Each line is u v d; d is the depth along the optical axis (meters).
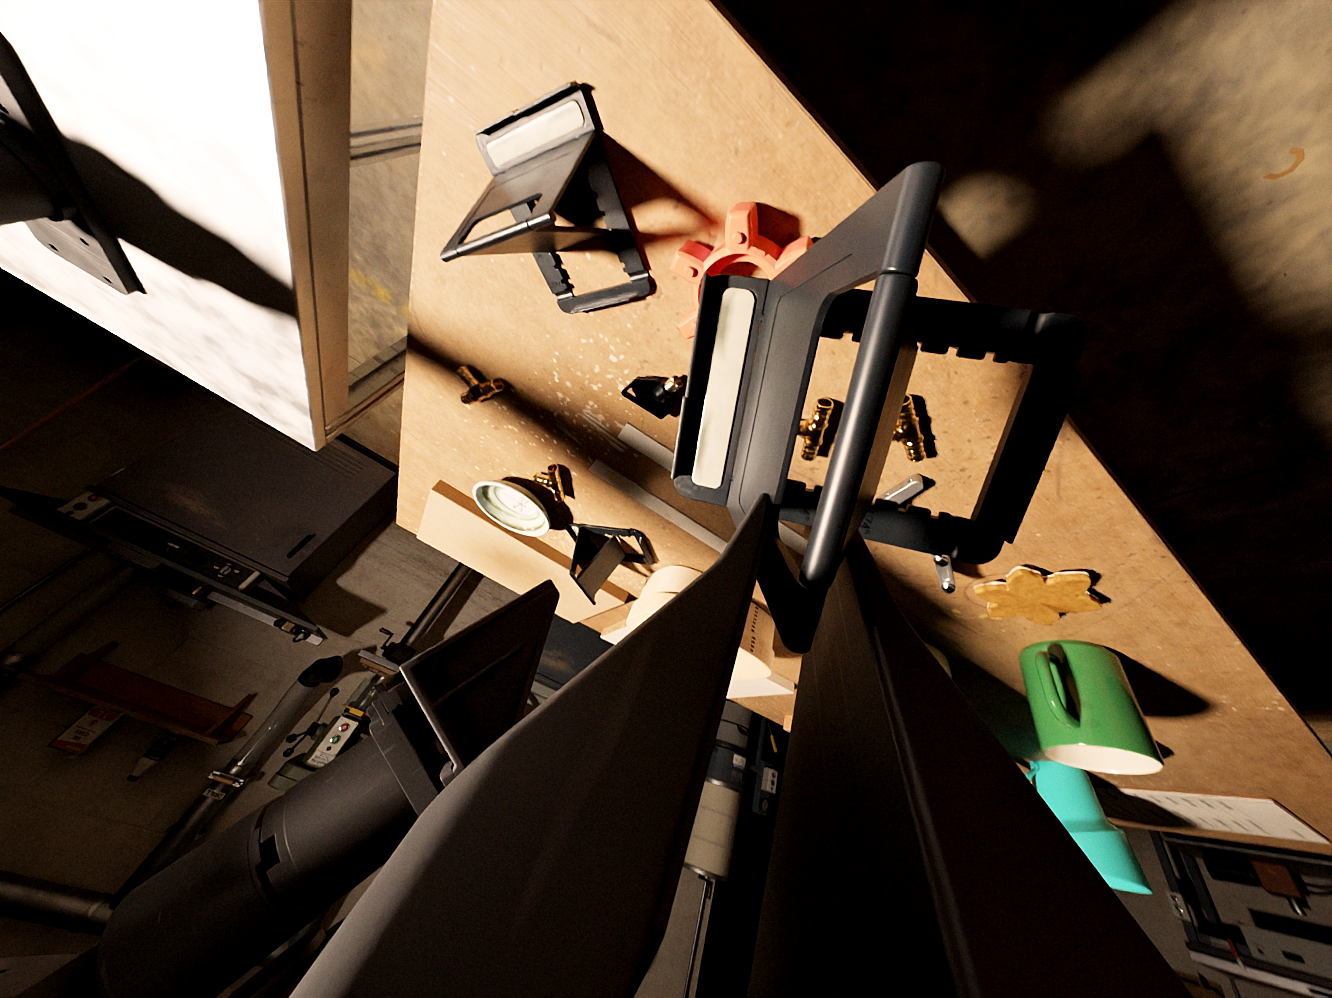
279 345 0.343
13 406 1.898
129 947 0.138
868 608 0.059
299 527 1.910
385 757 0.173
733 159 0.181
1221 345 0.836
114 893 1.514
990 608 0.351
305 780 0.181
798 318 0.080
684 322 0.222
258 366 0.378
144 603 1.878
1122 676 0.348
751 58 0.155
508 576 0.629
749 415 0.112
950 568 0.310
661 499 0.392
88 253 0.308
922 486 0.276
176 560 1.631
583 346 0.284
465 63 0.181
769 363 0.098
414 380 0.365
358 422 2.097
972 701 0.535
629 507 0.419
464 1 0.165
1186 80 0.603
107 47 0.196
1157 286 0.797
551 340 0.288
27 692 1.594
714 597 0.055
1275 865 2.593
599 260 0.234
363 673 2.228
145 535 1.609
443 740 0.172
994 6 0.606
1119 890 3.323
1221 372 0.871
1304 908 2.655
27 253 0.348
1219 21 0.557
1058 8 0.590
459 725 0.189
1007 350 0.098
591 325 0.269
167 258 0.301
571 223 0.223
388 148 0.713
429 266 0.269
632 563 0.512
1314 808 0.493
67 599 1.752
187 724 1.759
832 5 0.653
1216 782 0.516
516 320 0.283
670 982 2.387
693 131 0.178
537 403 0.341
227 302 0.320
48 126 0.239
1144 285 0.802
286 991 0.148
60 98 0.224
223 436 1.889
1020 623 0.378
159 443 2.147
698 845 2.424
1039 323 0.097
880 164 0.787
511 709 0.200
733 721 2.889
